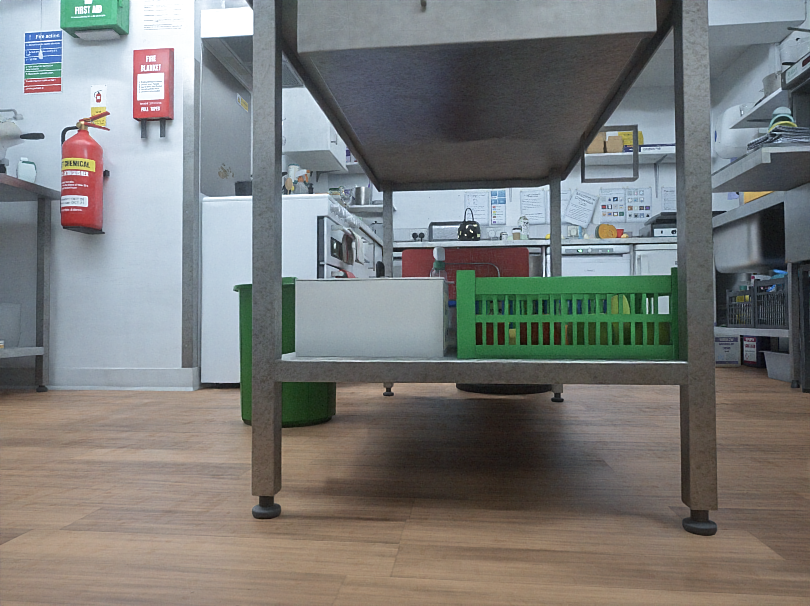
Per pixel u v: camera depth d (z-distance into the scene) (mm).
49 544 777
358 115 1133
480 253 1971
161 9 2531
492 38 825
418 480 1079
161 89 2473
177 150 2505
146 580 669
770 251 2921
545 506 927
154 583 661
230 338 2513
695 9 821
